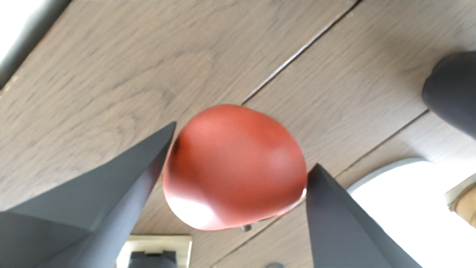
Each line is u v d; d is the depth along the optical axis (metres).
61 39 0.184
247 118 0.091
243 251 0.329
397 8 0.210
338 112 0.250
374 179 0.289
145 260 0.273
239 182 0.079
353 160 0.283
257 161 0.081
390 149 0.284
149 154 0.072
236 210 0.080
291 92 0.232
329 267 0.085
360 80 0.237
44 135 0.215
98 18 0.181
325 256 0.088
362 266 0.073
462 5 0.217
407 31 0.221
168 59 0.202
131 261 0.276
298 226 0.322
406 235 1.853
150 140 0.079
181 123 0.230
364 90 0.243
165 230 0.290
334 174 0.289
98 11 0.179
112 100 0.210
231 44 0.204
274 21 0.200
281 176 0.085
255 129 0.088
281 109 0.239
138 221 0.277
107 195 0.054
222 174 0.079
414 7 0.212
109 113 0.215
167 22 0.189
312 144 0.263
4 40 0.169
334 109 0.247
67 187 0.052
